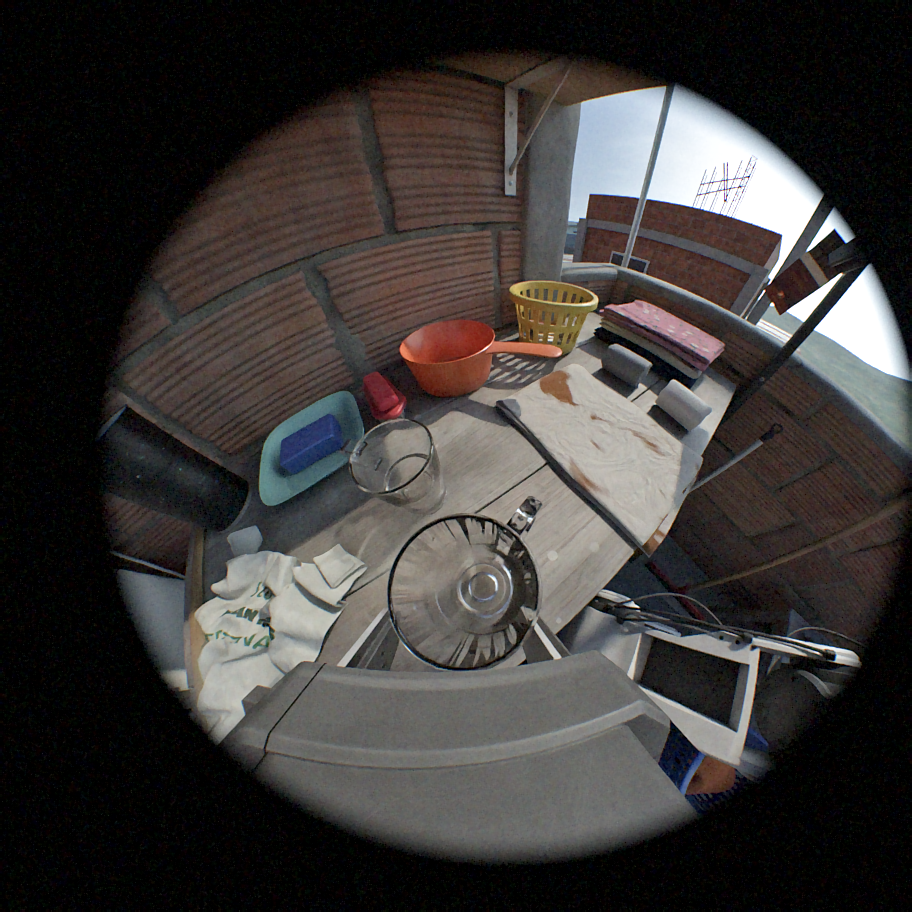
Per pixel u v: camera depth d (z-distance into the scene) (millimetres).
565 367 383
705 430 317
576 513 239
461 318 399
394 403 285
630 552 212
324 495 244
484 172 207
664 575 802
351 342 294
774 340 339
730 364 436
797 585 434
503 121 153
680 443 290
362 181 149
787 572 464
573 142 203
